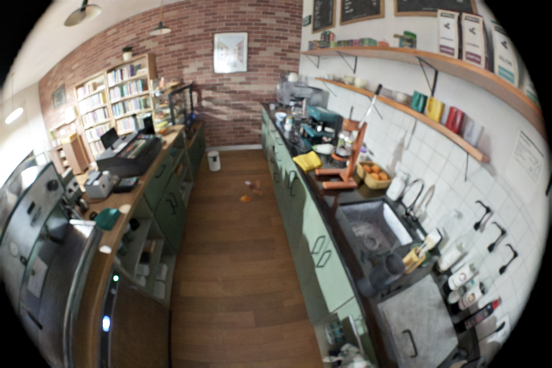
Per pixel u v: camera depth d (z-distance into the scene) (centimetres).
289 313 117.6
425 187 74.4
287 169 153.3
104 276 45.3
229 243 170.7
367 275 57.3
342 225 78.6
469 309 27.9
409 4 39.4
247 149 334.3
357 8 85.4
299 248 129.3
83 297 32.9
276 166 200.4
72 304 22.5
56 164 204.3
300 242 126.5
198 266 146.7
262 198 226.8
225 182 250.0
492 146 28.7
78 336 18.1
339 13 112.9
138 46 175.5
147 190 101.4
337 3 107.8
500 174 25.6
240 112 289.5
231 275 143.2
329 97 176.1
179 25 174.8
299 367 80.0
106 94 185.7
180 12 159.6
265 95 277.3
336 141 159.6
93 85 169.7
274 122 192.7
